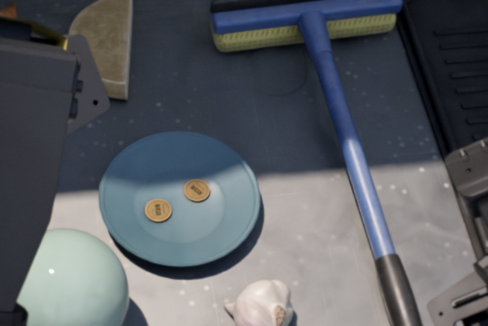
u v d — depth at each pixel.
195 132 1.208
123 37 1.241
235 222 1.129
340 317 1.087
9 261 0.448
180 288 1.093
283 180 1.179
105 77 1.206
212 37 1.291
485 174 0.788
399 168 1.199
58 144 0.445
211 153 1.175
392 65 1.286
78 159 1.175
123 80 1.204
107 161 1.176
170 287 1.093
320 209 1.160
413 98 1.259
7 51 0.433
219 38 1.252
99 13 1.263
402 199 1.175
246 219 1.126
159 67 1.258
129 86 1.239
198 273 1.104
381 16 1.282
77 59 0.460
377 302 1.100
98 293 0.966
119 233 1.104
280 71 1.268
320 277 1.112
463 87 1.264
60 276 0.956
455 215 1.168
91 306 0.961
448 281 1.120
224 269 1.109
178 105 1.228
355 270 1.120
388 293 1.076
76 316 0.956
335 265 1.121
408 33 1.306
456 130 1.229
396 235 1.148
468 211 0.795
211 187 1.163
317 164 1.194
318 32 1.233
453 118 1.239
